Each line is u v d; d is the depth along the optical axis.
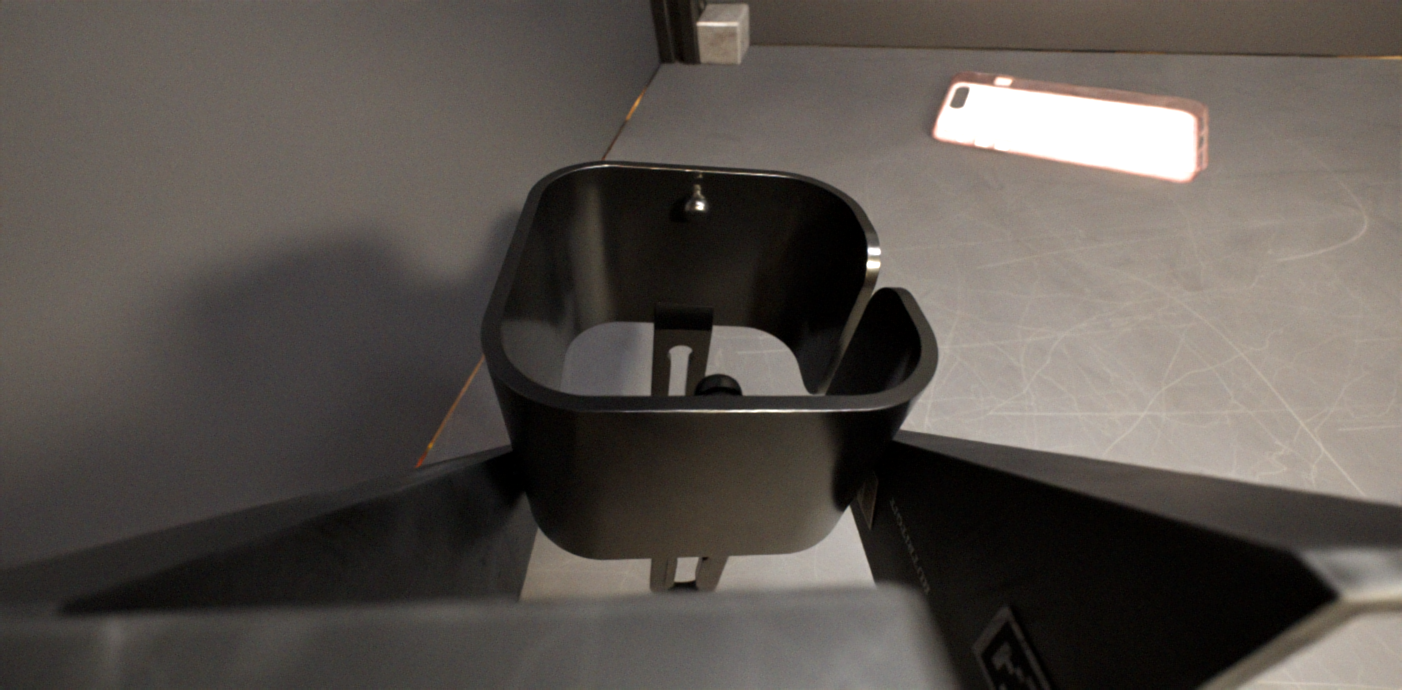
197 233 0.162
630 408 0.066
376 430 0.245
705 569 0.118
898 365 0.087
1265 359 0.242
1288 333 0.248
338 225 0.207
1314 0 0.332
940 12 0.404
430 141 0.242
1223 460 0.221
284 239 0.188
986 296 0.284
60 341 0.138
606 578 0.230
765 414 0.068
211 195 0.164
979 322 0.275
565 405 0.066
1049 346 0.262
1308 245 0.273
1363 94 0.328
